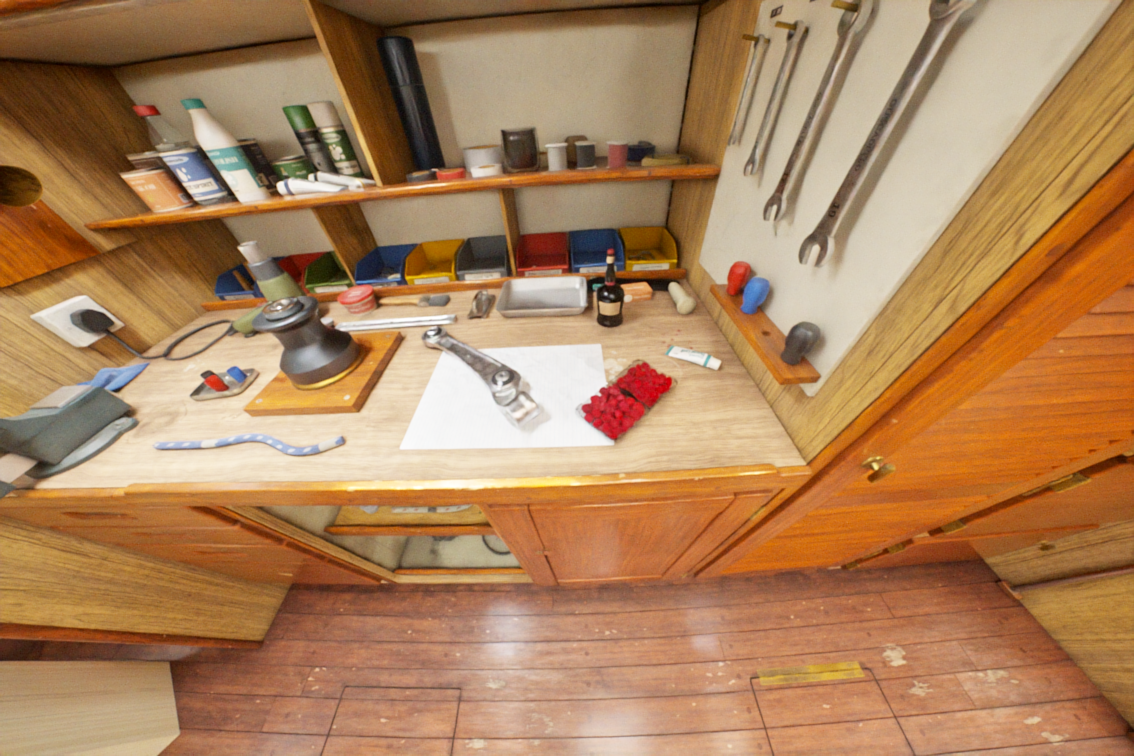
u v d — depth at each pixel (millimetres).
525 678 836
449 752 733
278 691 824
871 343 299
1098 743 658
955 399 276
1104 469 434
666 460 412
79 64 583
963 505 512
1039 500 516
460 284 794
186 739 752
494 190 849
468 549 996
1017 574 881
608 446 434
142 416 522
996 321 218
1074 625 765
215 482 398
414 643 905
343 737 755
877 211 274
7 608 482
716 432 440
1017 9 172
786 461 398
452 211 885
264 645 905
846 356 330
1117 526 696
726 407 473
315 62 639
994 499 498
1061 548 790
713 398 489
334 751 737
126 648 900
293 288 659
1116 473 437
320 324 515
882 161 265
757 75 429
